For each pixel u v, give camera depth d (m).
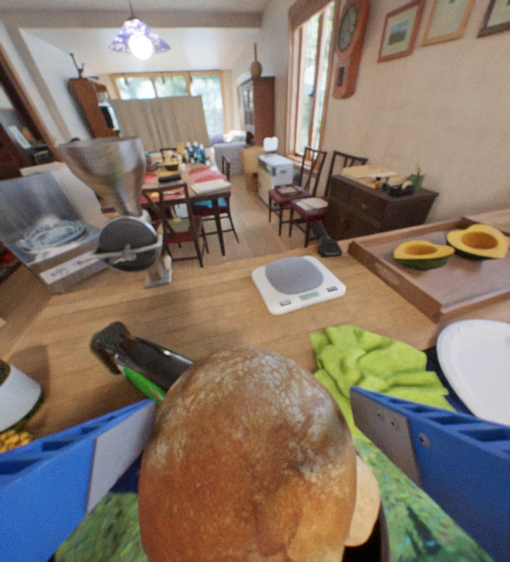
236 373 0.096
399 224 1.416
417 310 0.473
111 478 0.068
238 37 3.795
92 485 0.060
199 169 2.461
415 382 0.338
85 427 0.070
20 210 1.848
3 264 2.305
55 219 2.058
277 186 2.652
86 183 0.400
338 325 0.452
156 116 3.713
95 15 2.945
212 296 0.543
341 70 1.838
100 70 5.021
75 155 0.355
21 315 1.798
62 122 3.479
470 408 0.305
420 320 0.451
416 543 0.226
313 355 0.401
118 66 4.864
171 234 1.835
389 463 0.276
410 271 0.569
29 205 1.884
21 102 2.899
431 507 0.245
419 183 1.364
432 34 1.215
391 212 1.337
